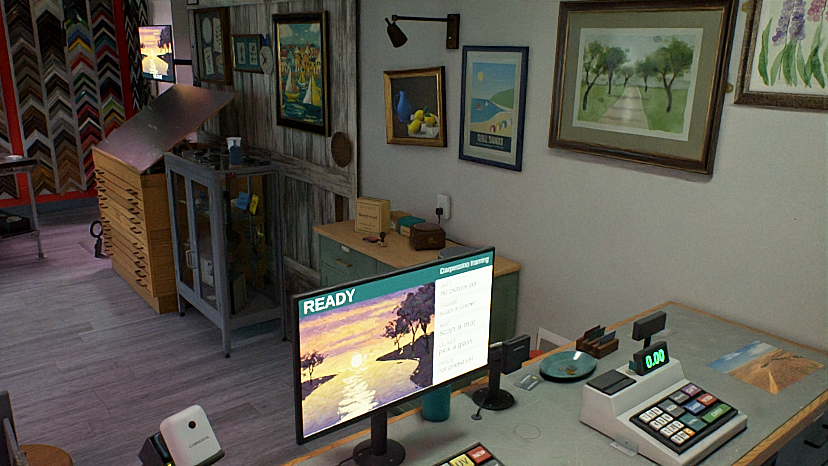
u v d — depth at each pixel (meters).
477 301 1.415
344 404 1.240
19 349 3.901
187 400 3.379
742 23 2.041
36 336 4.074
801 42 1.904
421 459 1.448
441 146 3.221
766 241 2.093
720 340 2.066
